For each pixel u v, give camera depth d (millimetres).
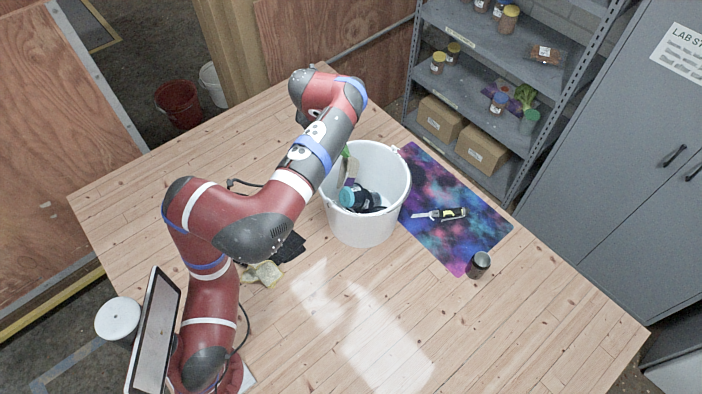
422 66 2683
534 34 2171
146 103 3234
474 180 2841
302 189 795
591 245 2239
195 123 3074
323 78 963
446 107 2811
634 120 1676
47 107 1557
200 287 1032
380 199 1580
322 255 1529
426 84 2602
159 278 902
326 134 848
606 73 1658
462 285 1468
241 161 1771
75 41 1483
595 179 1982
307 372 1304
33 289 2030
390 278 1481
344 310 1415
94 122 1726
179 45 3635
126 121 1825
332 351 1340
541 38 2152
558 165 2109
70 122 1654
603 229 2114
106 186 1694
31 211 1771
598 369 1313
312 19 2122
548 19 2203
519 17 2254
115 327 763
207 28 2402
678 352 1897
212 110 3195
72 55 1507
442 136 2869
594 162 1934
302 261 1515
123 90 3314
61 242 1980
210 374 981
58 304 2339
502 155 2599
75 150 1743
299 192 789
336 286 1463
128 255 1523
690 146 1563
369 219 1333
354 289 1457
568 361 1326
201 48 3613
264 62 2250
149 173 1732
